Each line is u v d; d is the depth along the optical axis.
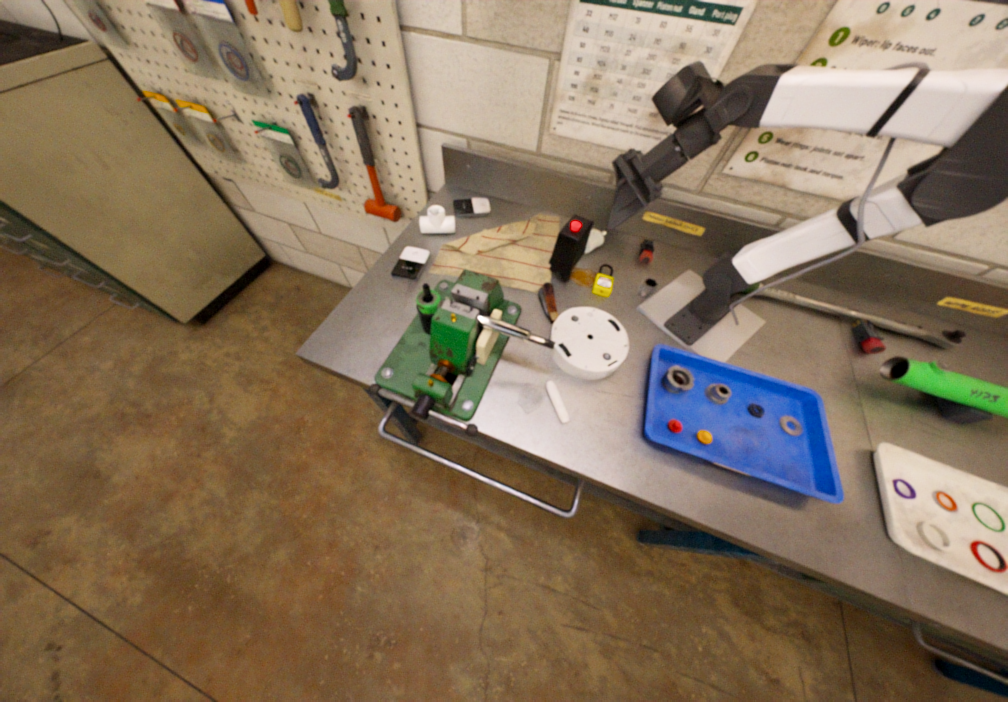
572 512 0.626
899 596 0.435
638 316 0.683
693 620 1.079
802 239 0.462
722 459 0.492
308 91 0.856
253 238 1.786
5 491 1.210
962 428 0.572
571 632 1.051
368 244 1.405
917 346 0.668
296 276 1.854
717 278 0.572
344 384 1.499
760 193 0.689
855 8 0.457
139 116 1.167
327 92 0.837
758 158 0.637
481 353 0.551
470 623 1.054
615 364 0.570
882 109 0.346
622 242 0.813
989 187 0.314
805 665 1.029
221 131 1.112
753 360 0.634
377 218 1.171
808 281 0.755
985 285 0.629
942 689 1.010
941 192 0.336
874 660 1.042
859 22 0.465
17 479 1.233
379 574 1.115
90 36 1.048
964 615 0.426
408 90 0.760
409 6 0.658
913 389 0.611
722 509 0.485
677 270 0.765
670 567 1.158
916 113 0.331
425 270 0.734
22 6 1.055
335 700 0.949
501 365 0.606
